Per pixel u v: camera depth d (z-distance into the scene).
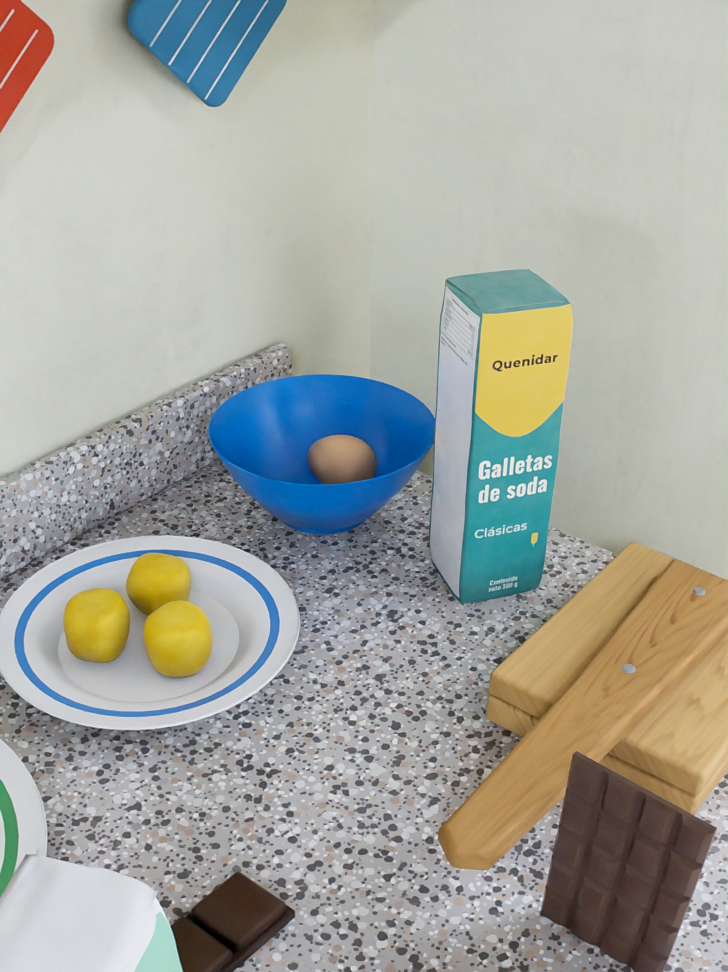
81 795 0.599
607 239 0.833
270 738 0.640
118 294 0.781
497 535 0.720
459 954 0.514
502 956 0.513
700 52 0.718
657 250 0.810
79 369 0.779
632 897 0.478
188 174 0.790
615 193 0.811
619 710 0.583
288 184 0.875
